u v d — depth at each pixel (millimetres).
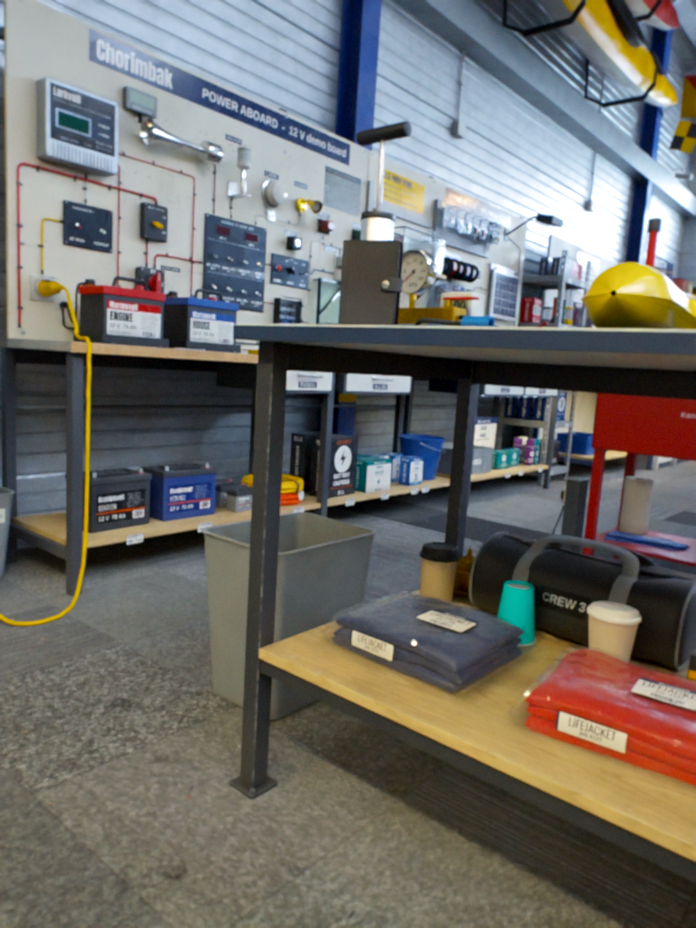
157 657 1921
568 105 5825
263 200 3261
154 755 1451
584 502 2981
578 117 6001
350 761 1475
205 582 2586
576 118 5975
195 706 1665
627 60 5542
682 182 8953
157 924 1022
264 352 1232
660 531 4000
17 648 1922
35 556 2774
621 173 7345
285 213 3386
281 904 1074
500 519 4053
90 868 1124
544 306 5916
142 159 2764
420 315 1178
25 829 1205
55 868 1119
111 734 1521
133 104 2670
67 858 1143
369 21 3858
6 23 2316
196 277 3042
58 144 2426
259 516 1272
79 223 2592
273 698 1603
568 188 6455
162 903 1061
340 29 3916
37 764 1394
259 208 3257
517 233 5182
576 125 6094
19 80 2372
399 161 4492
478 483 5337
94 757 1431
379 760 1485
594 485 2691
